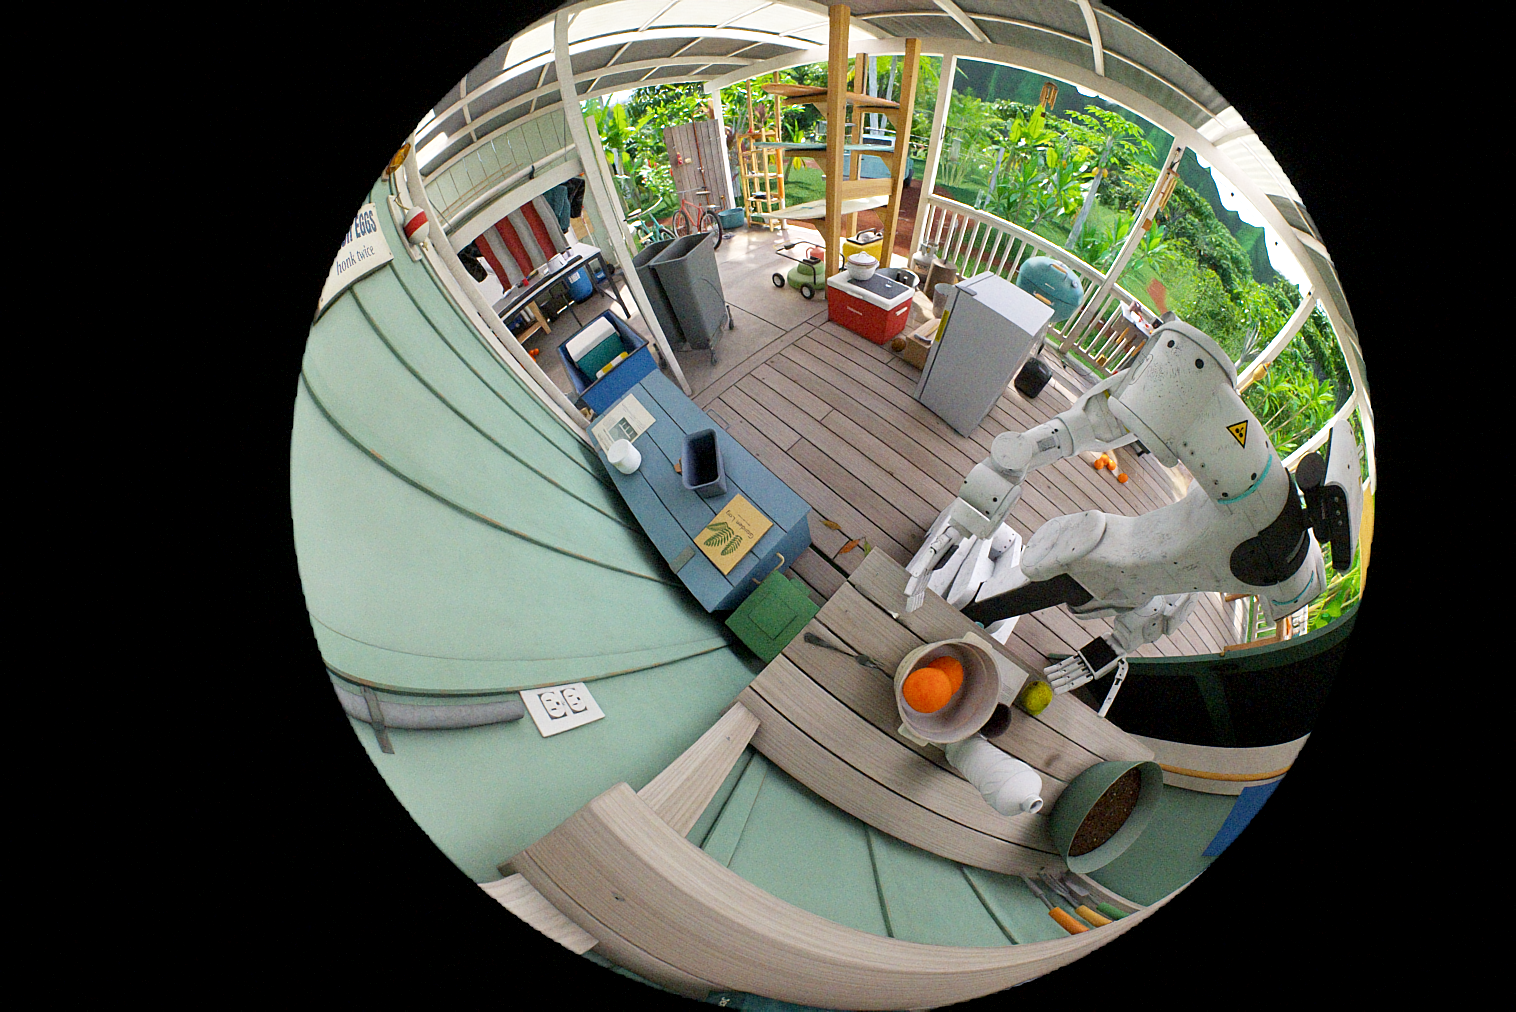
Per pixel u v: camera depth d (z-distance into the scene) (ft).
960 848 0.854
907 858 0.826
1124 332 4.279
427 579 0.350
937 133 4.662
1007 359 3.841
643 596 2.172
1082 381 7.064
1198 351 0.395
